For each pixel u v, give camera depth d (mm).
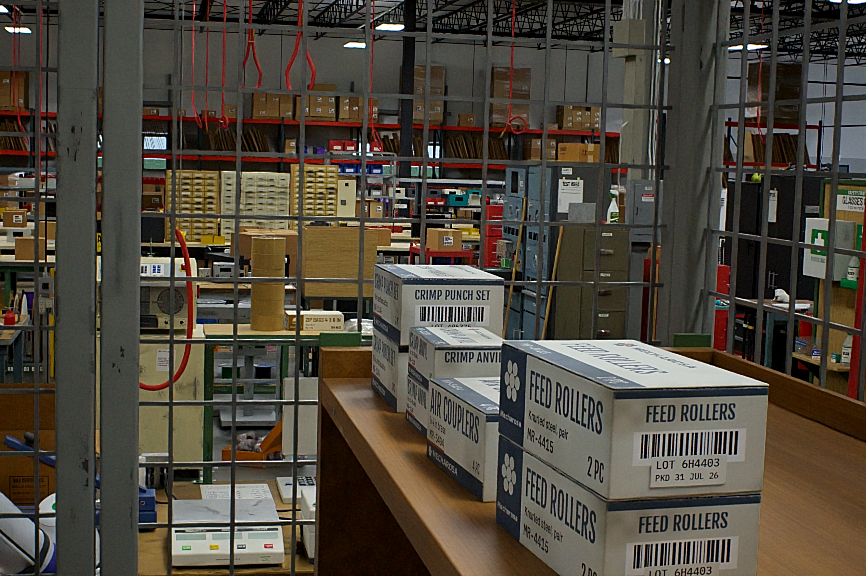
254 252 4110
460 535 556
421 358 756
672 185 1113
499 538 553
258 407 10161
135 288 1025
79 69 1000
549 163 1098
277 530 3487
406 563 960
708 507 476
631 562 469
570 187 11233
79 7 995
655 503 469
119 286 1023
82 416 1027
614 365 511
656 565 472
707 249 1069
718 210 1085
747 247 12221
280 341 1068
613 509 465
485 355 727
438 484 641
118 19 1002
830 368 7424
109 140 1010
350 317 12976
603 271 10425
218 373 11641
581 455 486
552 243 11254
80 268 1015
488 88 1078
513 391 554
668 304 1119
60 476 1028
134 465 1039
